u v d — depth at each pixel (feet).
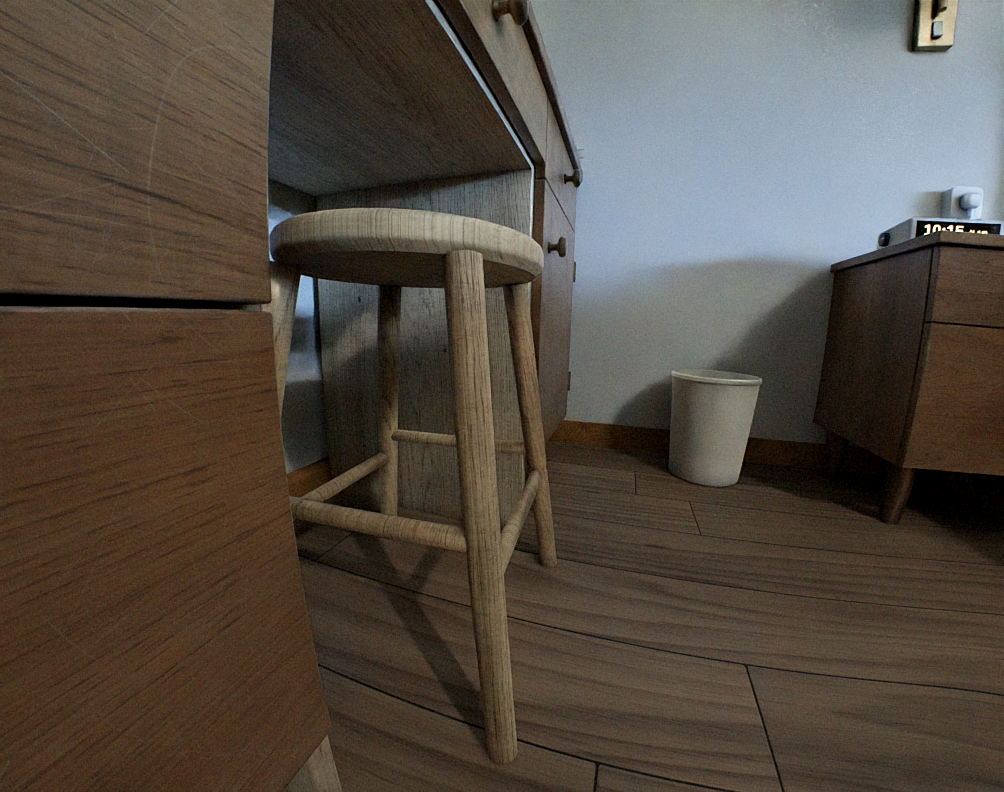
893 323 2.144
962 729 0.884
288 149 1.529
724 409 2.669
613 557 1.910
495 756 0.907
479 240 0.882
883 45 2.481
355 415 2.355
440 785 0.845
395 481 1.905
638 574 1.769
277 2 0.738
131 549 0.308
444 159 1.688
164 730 0.325
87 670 0.265
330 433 2.446
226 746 0.394
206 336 0.374
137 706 0.302
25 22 0.203
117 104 0.260
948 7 2.244
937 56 2.376
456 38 0.935
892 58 2.481
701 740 0.964
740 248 3.143
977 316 1.732
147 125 0.286
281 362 1.031
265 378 0.453
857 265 2.534
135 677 0.303
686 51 2.953
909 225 2.074
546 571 1.785
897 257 2.104
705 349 3.380
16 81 0.203
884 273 2.241
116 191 0.273
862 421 2.427
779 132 2.873
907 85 2.489
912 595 1.501
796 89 2.762
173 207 0.323
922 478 2.943
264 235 0.429
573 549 1.978
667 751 0.939
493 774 0.881
